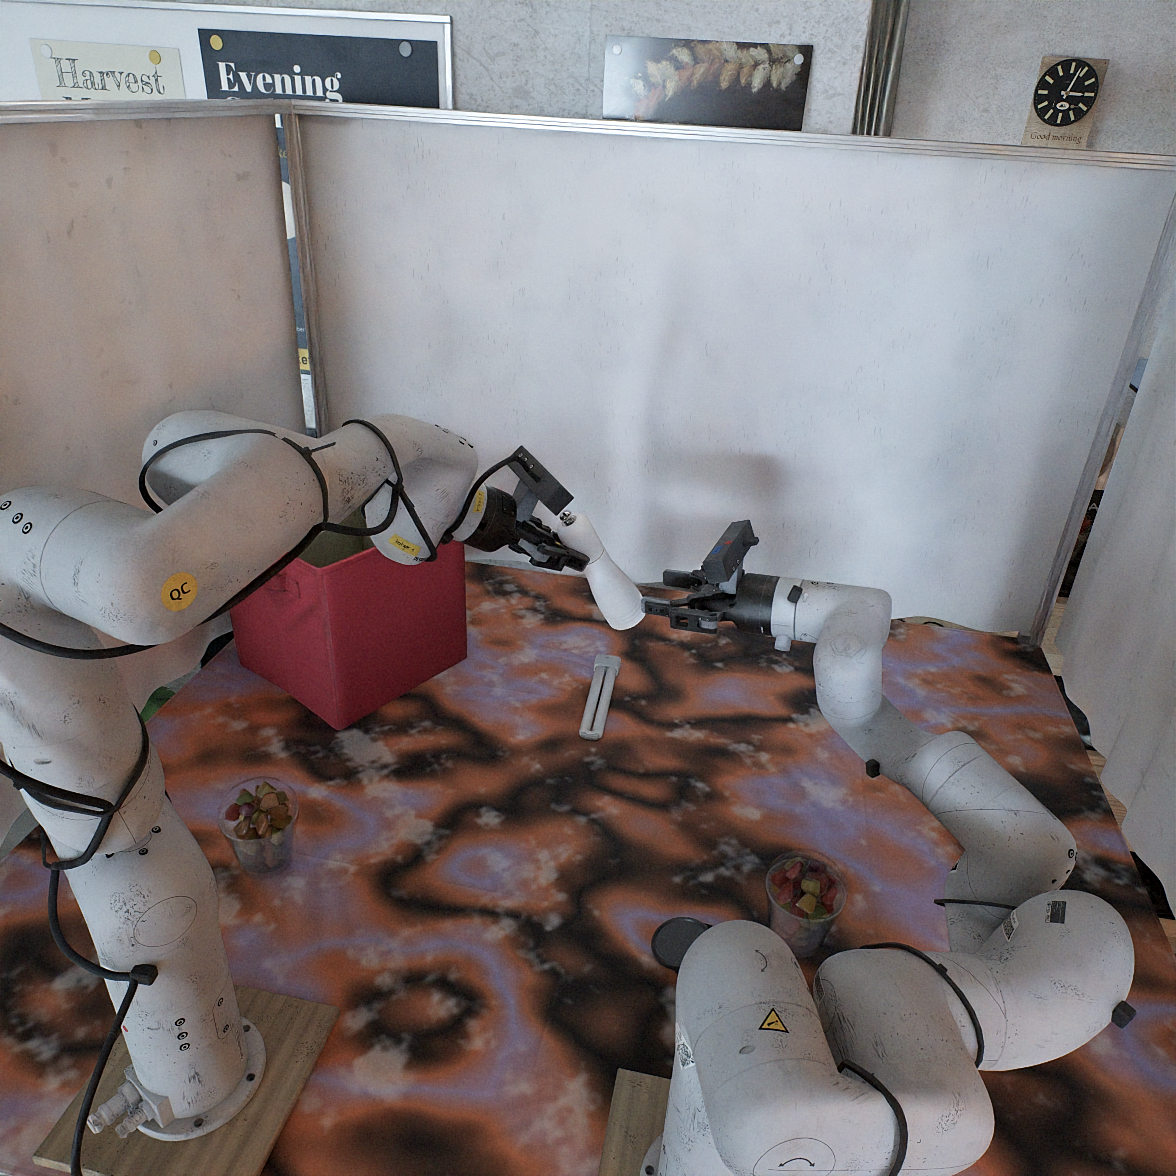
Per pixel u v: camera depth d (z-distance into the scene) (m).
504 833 1.199
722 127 1.384
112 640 1.280
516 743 1.363
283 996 0.959
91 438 1.208
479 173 1.517
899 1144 0.576
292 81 1.636
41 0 1.639
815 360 1.566
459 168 1.514
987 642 1.687
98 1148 0.817
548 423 1.701
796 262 1.486
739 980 0.643
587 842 1.192
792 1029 0.611
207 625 1.543
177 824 0.767
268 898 1.086
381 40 1.581
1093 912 0.738
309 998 0.972
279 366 1.618
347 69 1.612
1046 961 0.708
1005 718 1.480
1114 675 1.396
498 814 1.229
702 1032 0.634
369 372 1.736
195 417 0.666
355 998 0.975
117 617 0.560
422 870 1.136
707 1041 0.626
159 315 1.308
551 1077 0.909
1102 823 1.274
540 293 1.599
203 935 0.759
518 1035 0.947
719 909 1.106
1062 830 0.845
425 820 1.213
